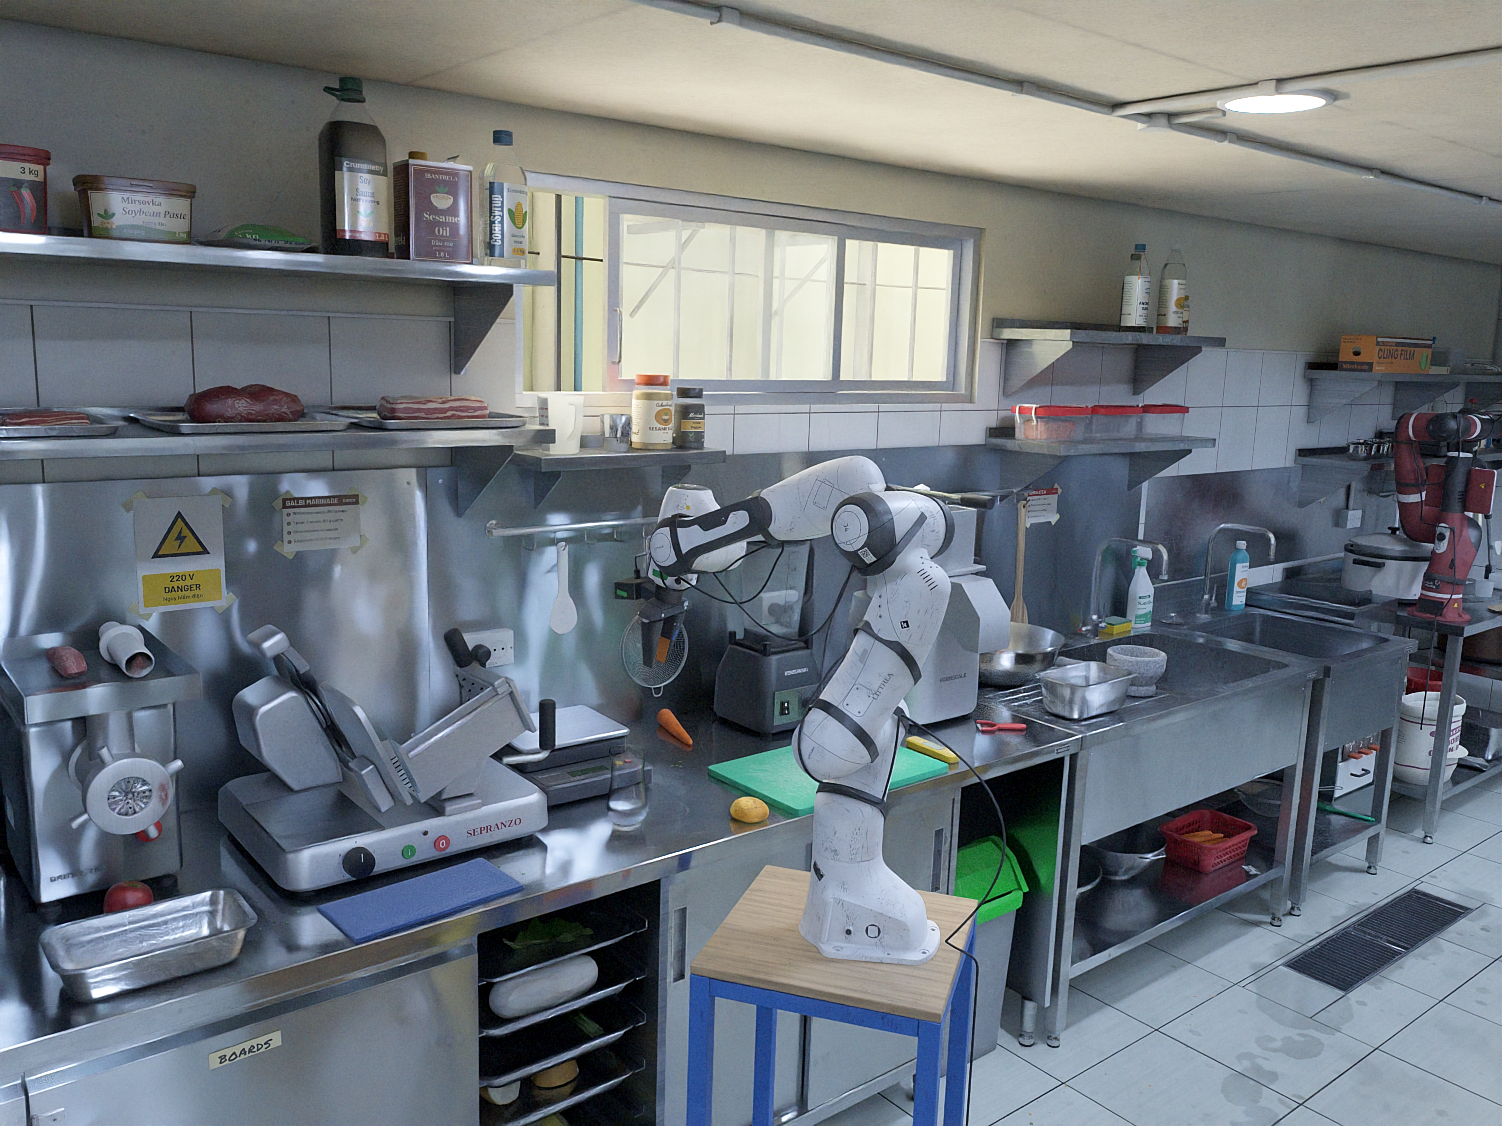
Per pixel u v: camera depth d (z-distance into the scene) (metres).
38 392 2.062
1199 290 4.213
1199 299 4.221
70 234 2.045
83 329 2.090
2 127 1.974
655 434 2.720
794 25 1.829
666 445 2.741
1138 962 3.606
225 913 1.852
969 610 2.855
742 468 3.040
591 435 2.747
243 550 2.306
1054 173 3.265
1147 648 3.407
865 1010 1.751
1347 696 3.903
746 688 2.886
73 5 1.852
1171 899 3.531
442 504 2.547
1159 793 3.267
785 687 2.865
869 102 2.391
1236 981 3.515
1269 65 1.980
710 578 3.030
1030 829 3.081
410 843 2.069
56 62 2.007
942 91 2.265
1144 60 1.974
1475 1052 3.193
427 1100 1.987
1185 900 3.528
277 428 2.052
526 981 2.189
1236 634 4.466
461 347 2.493
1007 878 3.055
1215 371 4.353
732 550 2.069
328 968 1.809
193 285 2.190
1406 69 1.914
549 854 2.180
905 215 3.275
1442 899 4.101
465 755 2.090
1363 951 3.732
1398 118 2.375
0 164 1.783
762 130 2.750
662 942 2.253
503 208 2.305
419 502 2.514
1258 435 4.610
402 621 2.531
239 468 2.288
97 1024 1.614
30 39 1.979
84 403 2.108
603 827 2.308
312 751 2.202
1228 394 4.431
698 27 1.859
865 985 1.783
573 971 2.243
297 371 2.327
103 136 2.065
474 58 2.121
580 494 2.755
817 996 1.770
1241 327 4.420
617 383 2.825
